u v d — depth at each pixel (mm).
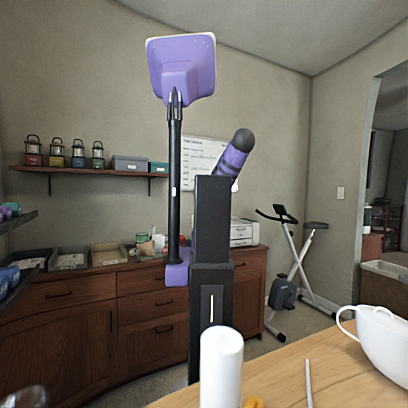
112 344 1341
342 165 2279
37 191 1490
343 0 1672
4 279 774
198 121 1981
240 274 1745
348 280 2238
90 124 1604
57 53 1491
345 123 2242
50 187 1514
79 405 1361
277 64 2334
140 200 1803
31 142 1328
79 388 1289
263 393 561
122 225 1756
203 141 2006
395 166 4994
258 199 2358
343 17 1790
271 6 1615
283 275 2355
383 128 4759
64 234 1581
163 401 534
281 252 2566
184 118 1920
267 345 1859
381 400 613
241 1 1569
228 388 369
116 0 1614
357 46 2110
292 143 2515
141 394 1401
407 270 2150
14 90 1416
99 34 1587
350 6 1726
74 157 1431
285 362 659
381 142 4884
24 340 1159
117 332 1370
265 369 632
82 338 1269
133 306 1383
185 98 910
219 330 424
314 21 1772
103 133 1647
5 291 790
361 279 2162
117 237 1746
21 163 1443
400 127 4796
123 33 1654
